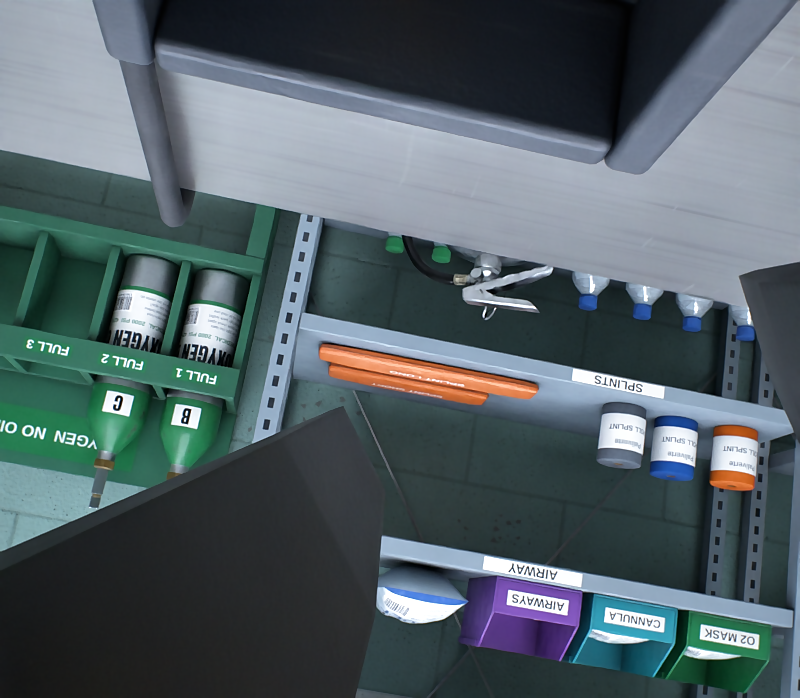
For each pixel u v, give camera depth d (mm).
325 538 79
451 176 266
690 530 2123
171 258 1945
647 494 2129
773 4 118
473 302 1500
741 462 1797
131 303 1911
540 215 281
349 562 82
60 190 2115
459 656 1990
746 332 1879
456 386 1803
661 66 142
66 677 52
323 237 2171
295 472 78
